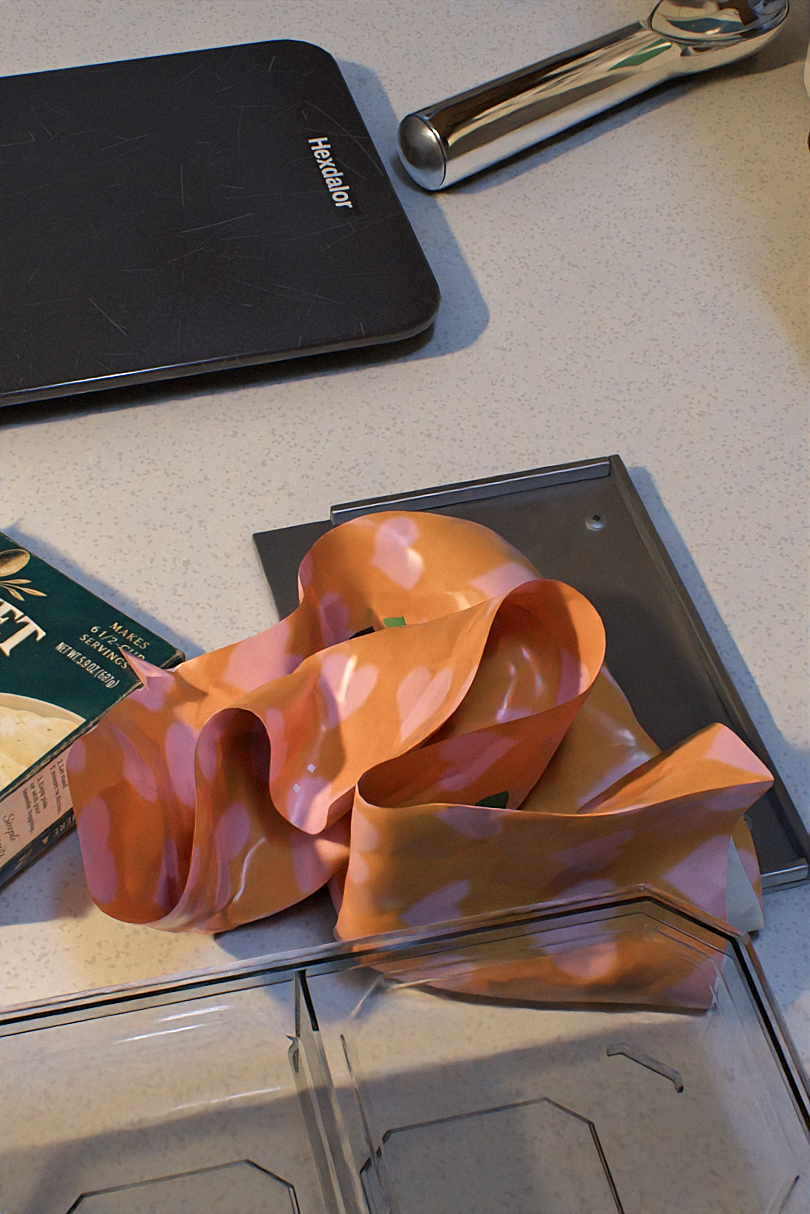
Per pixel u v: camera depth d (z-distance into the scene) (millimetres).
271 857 588
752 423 730
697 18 864
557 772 585
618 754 583
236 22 872
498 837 534
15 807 577
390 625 630
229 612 668
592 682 539
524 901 562
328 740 585
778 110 845
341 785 572
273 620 666
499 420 727
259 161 785
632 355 750
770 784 544
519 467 713
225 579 677
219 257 749
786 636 668
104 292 735
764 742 641
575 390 738
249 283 741
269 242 755
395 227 763
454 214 797
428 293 740
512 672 571
